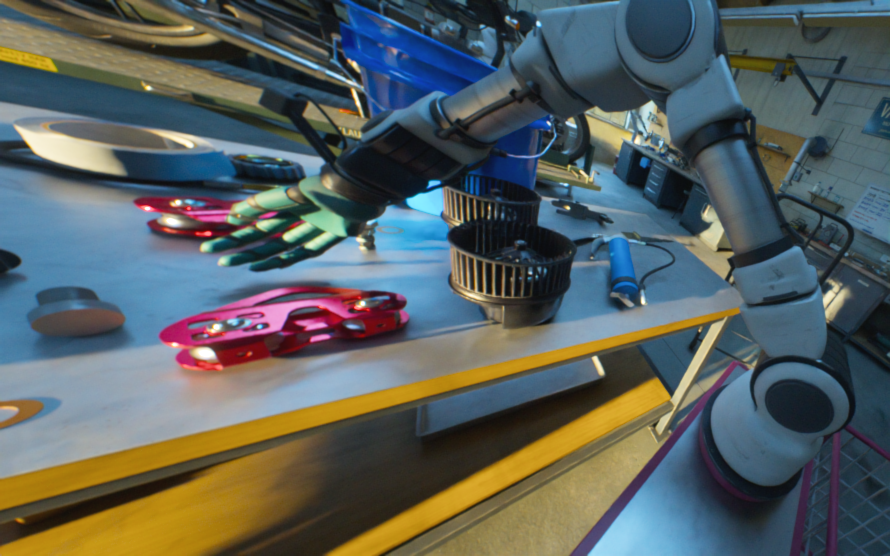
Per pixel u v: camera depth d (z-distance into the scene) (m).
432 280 0.419
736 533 0.289
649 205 4.675
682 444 0.351
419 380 0.294
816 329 0.256
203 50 1.090
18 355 0.201
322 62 1.362
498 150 0.538
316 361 0.272
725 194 0.256
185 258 0.304
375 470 0.575
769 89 3.968
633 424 0.913
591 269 0.639
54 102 1.359
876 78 3.027
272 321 0.255
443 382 0.314
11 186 0.296
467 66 0.453
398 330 0.331
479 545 0.687
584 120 2.123
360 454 0.586
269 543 0.455
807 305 0.251
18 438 0.174
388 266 0.408
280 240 0.325
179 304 0.266
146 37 1.015
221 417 0.215
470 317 0.389
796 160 3.247
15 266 0.238
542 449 0.731
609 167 6.366
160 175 0.362
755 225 0.258
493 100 0.274
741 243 0.268
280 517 0.481
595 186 2.203
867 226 3.154
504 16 1.515
